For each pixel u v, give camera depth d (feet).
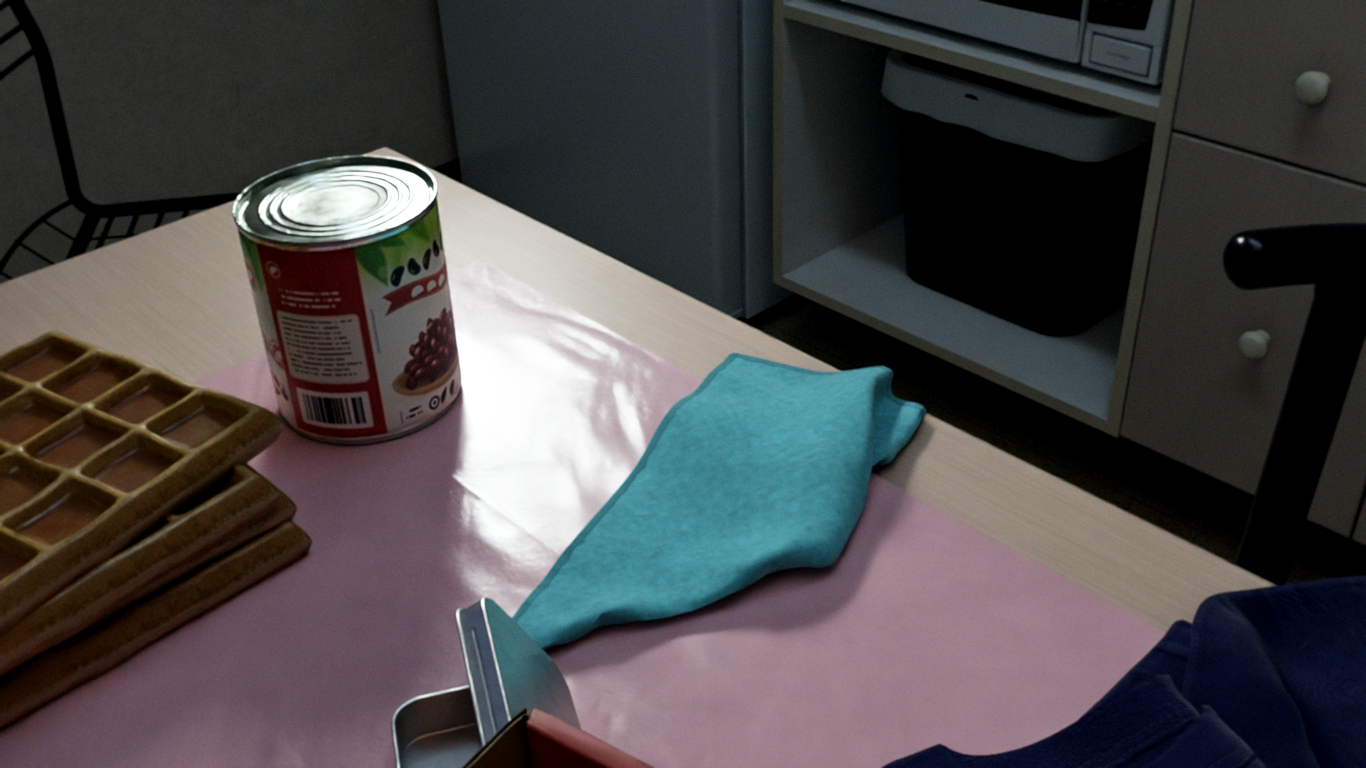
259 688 1.838
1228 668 1.665
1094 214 5.684
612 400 2.395
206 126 7.179
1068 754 1.632
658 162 6.654
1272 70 4.438
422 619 1.941
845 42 6.313
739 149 6.543
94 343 2.631
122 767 1.729
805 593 1.958
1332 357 2.460
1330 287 2.416
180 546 1.889
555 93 6.980
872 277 6.609
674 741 1.734
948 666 1.827
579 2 6.543
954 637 1.872
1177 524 5.741
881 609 1.924
